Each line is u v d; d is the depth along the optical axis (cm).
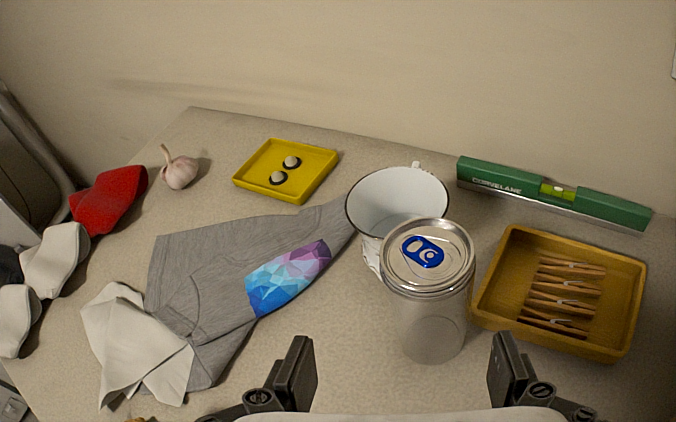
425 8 36.0
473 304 34.1
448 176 48.5
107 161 136.7
